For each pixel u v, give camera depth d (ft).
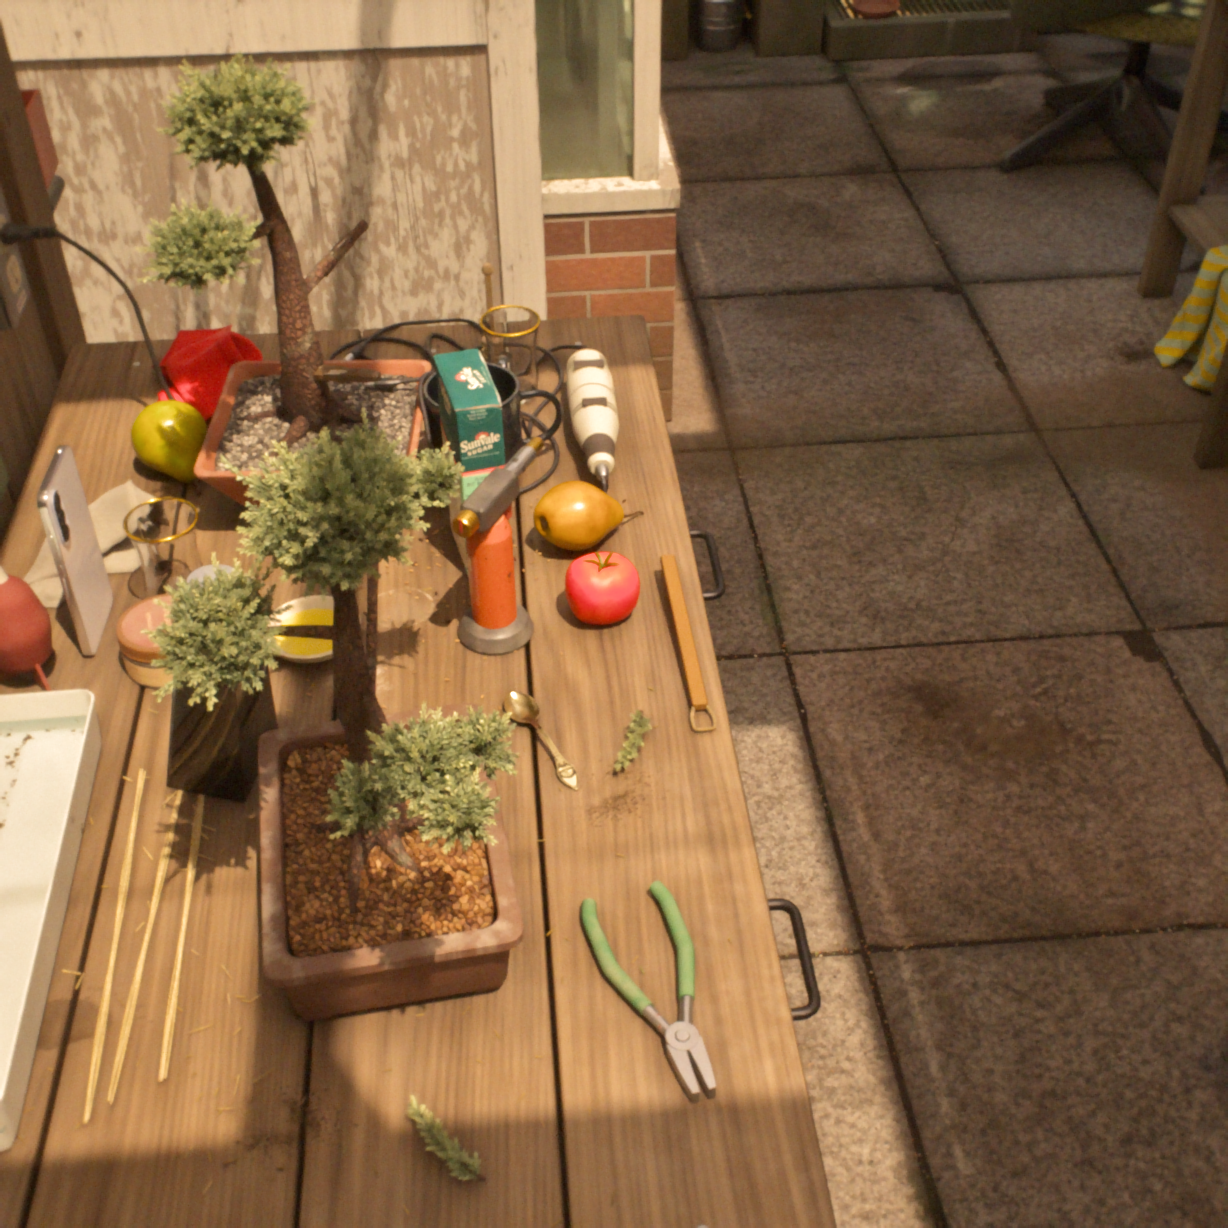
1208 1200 5.946
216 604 2.888
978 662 8.309
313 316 9.328
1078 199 12.623
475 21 8.272
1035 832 7.377
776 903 3.878
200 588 2.926
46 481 3.857
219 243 3.843
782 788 7.613
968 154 13.333
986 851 7.289
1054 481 9.589
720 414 10.241
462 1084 3.134
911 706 8.053
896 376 10.569
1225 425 9.452
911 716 7.996
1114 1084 6.330
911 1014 6.592
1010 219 12.368
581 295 9.514
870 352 10.818
